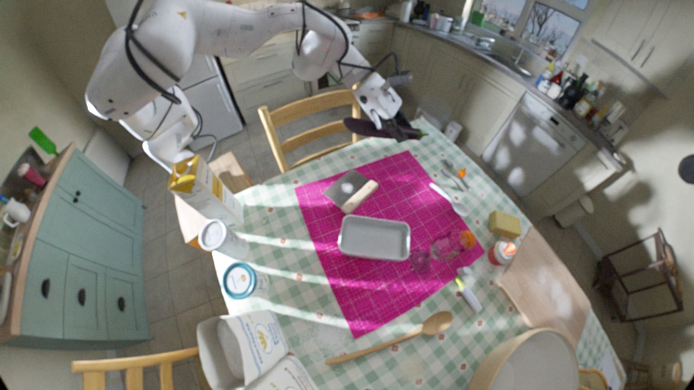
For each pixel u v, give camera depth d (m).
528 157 1.151
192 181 0.270
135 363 0.188
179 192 0.273
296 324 0.320
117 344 0.411
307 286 0.372
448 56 1.436
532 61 1.105
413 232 0.452
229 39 0.197
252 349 0.179
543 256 0.371
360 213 0.482
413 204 0.501
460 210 0.484
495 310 0.320
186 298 0.848
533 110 0.978
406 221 0.470
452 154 0.629
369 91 0.371
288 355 0.278
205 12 0.156
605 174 0.603
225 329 0.200
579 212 0.963
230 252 0.339
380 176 0.555
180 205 0.557
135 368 0.181
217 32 0.181
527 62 1.152
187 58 0.155
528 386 0.164
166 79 0.155
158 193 1.302
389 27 1.767
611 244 0.772
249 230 0.442
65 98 0.584
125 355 0.470
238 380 0.157
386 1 1.953
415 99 2.157
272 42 1.352
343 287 0.371
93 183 0.645
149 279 0.859
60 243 0.300
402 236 0.408
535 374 0.172
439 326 0.312
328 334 0.311
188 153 0.460
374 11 2.015
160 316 0.730
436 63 1.597
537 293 0.311
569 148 0.815
